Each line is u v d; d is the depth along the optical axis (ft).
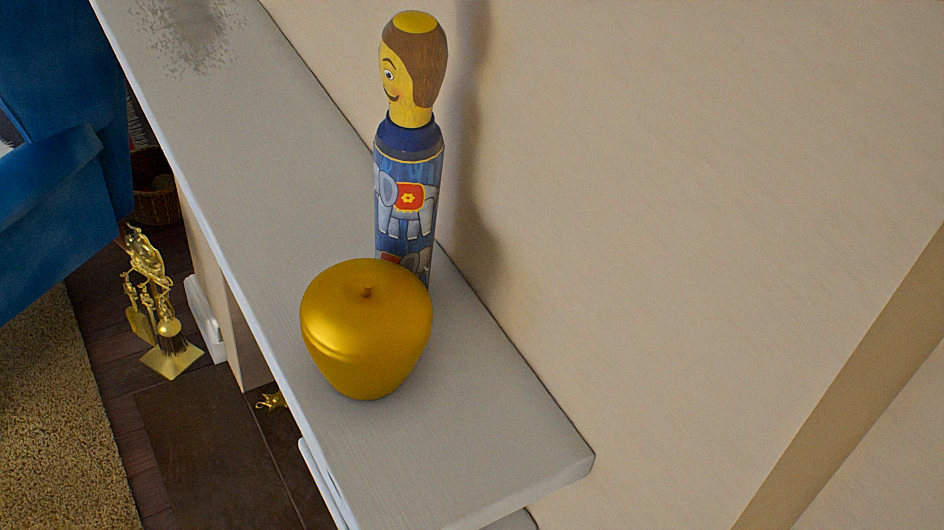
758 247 1.226
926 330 1.249
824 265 1.127
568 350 1.838
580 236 1.649
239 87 2.724
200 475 6.803
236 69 2.793
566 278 1.748
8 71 5.775
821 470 1.559
